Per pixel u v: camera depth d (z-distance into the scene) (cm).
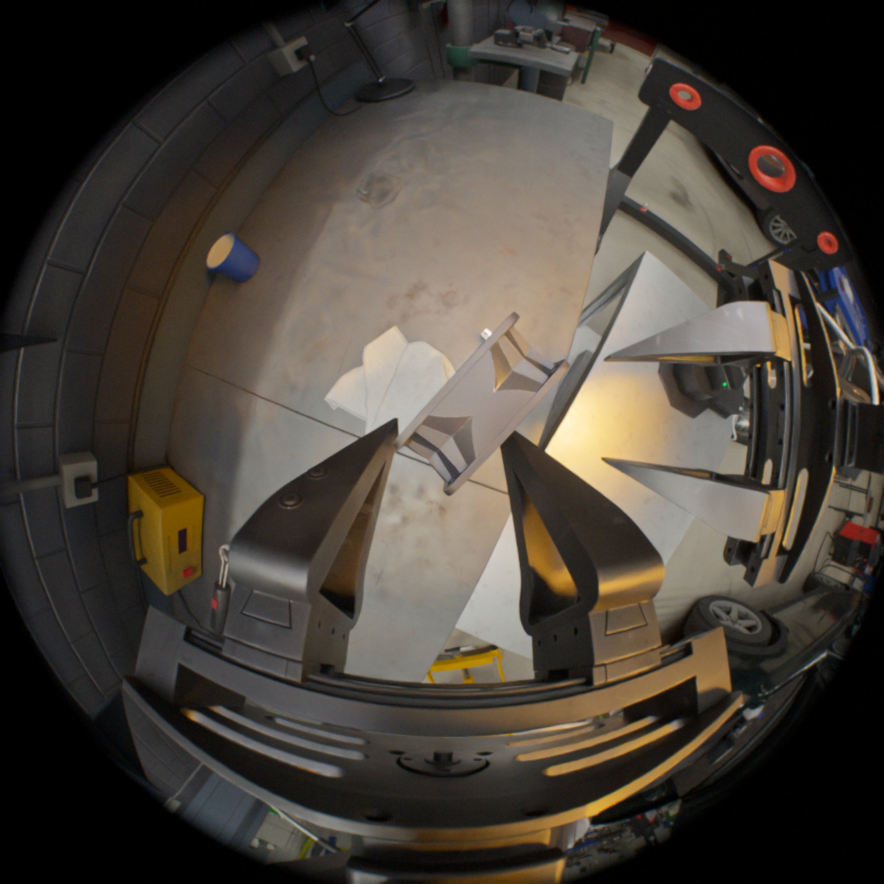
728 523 6.9
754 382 8.1
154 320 34.7
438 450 9.9
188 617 51.0
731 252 105.7
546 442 59.8
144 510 34.0
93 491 25.5
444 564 43.1
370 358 39.7
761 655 50.5
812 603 61.7
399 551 43.5
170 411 45.4
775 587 116.9
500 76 93.1
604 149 34.5
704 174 97.8
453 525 42.6
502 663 138.5
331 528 5.8
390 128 38.0
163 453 45.9
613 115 101.4
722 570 123.2
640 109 94.4
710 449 53.4
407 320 41.1
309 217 40.9
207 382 44.7
